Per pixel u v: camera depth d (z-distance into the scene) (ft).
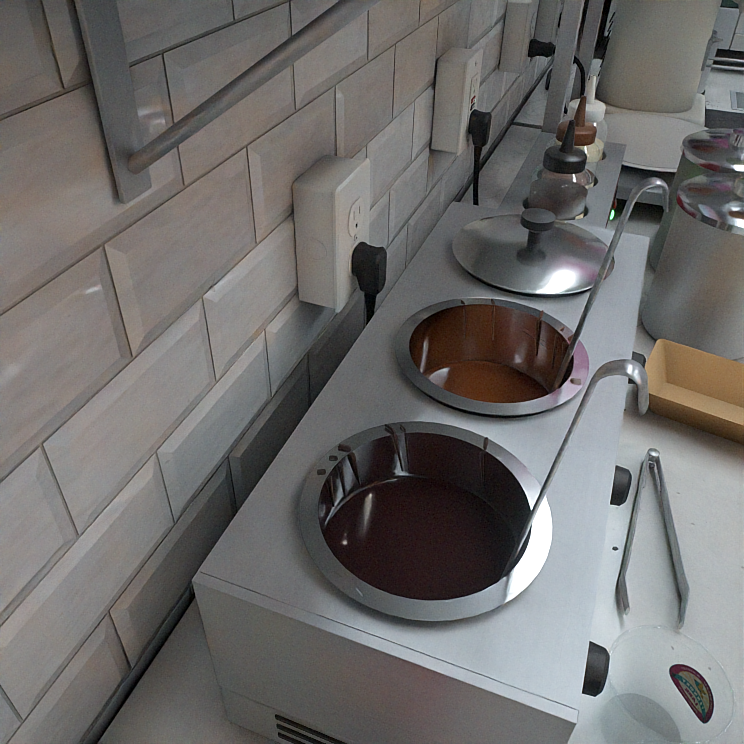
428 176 3.104
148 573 1.601
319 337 2.301
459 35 2.996
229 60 1.405
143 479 1.486
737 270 2.401
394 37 2.268
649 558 1.935
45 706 1.353
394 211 2.723
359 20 1.963
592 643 1.398
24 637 1.237
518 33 3.797
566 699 1.031
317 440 1.450
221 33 1.370
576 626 1.125
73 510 1.294
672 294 2.602
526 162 3.026
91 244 1.166
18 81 0.944
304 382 2.244
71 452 1.235
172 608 1.763
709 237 2.394
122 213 1.212
